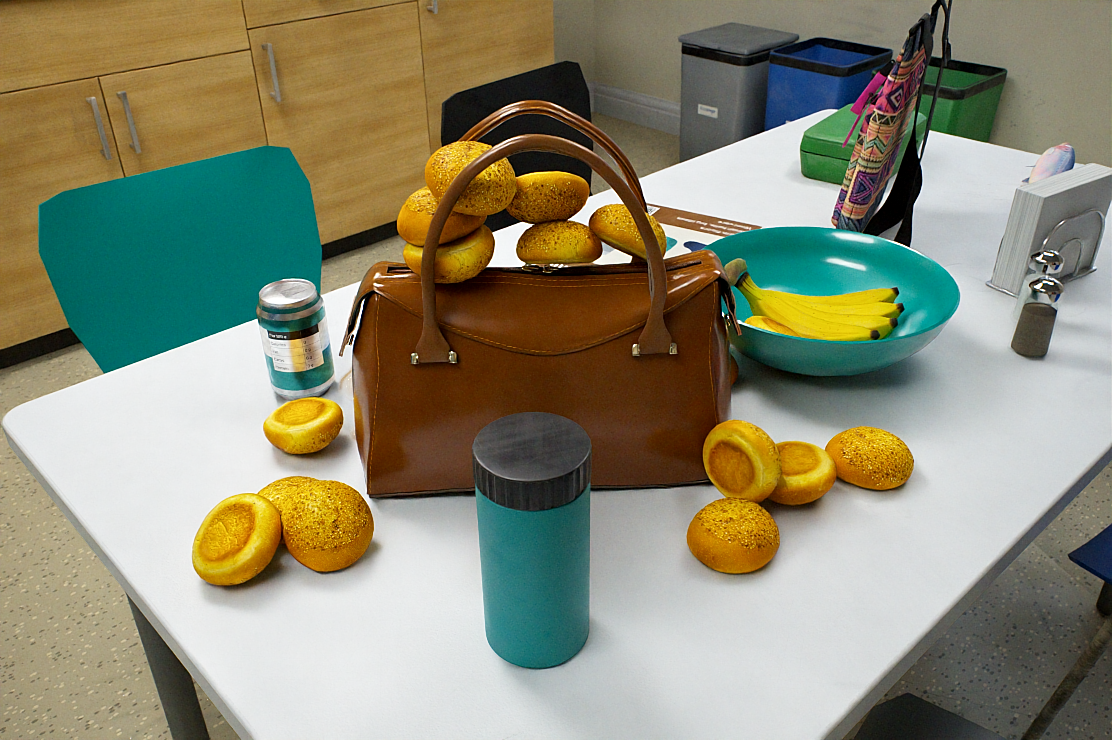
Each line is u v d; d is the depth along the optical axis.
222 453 0.919
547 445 0.632
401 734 0.645
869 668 0.687
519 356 0.797
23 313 2.428
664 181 1.525
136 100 2.421
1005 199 1.435
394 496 0.859
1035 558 1.848
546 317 0.799
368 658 0.701
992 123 3.024
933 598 0.745
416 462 0.829
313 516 0.764
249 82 2.602
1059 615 1.724
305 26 2.652
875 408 0.968
